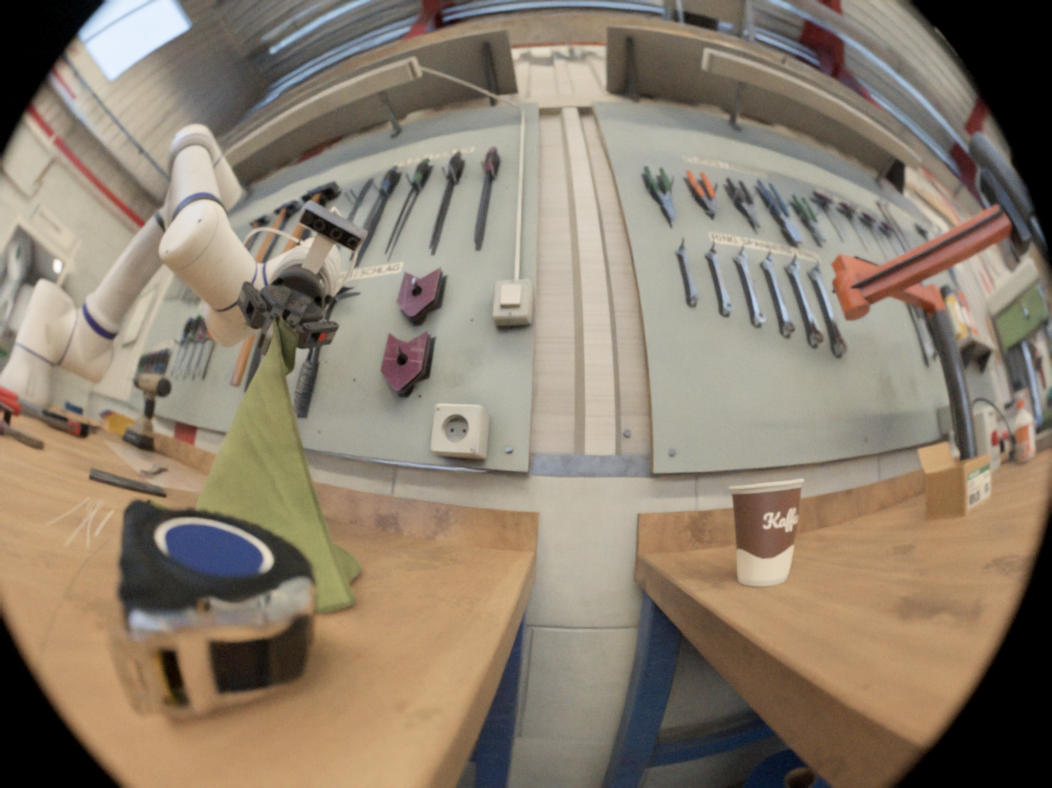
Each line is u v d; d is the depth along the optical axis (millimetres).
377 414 532
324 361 591
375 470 521
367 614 154
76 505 70
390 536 428
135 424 515
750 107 720
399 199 728
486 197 670
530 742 317
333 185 771
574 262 623
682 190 600
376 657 107
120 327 411
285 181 978
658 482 443
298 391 581
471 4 1794
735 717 257
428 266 623
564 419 535
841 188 551
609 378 512
